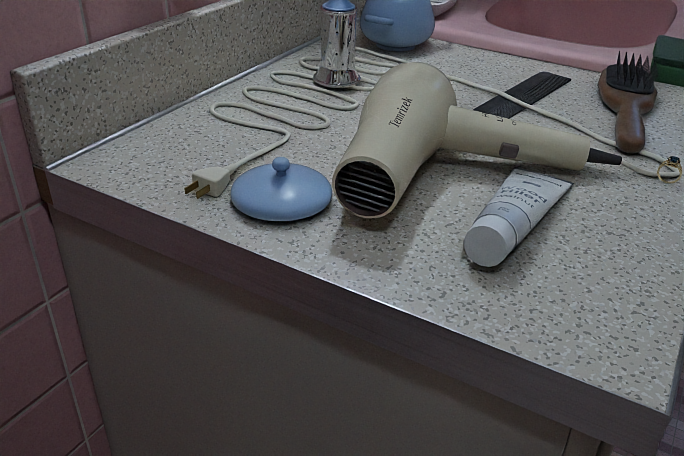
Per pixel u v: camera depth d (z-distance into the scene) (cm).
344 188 52.0
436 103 57.6
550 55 87.2
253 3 77.8
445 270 48.5
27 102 55.7
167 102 70.2
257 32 80.1
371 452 54.9
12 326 64.1
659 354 41.8
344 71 76.4
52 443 74.0
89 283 65.8
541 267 49.2
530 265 49.4
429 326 43.9
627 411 38.9
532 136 59.3
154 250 56.1
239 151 63.4
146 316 63.1
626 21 121.0
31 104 55.9
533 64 86.9
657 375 40.3
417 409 49.4
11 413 67.4
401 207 55.7
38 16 56.5
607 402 39.4
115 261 61.3
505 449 46.6
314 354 52.6
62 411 73.8
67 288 68.9
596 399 39.7
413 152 52.4
